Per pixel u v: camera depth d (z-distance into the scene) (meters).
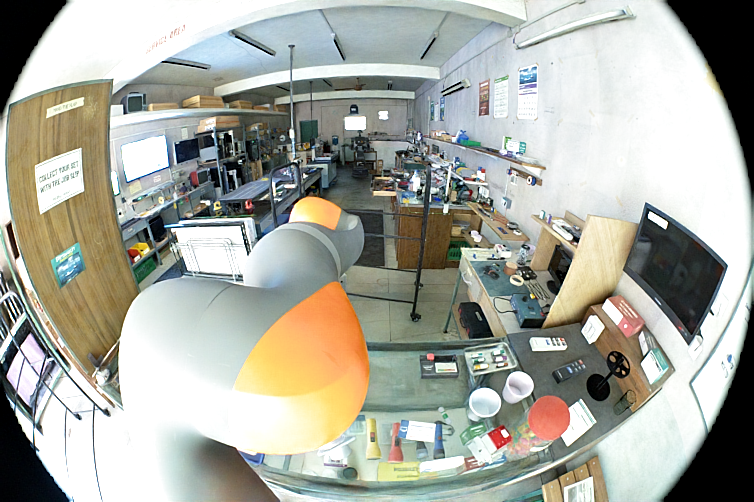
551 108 1.125
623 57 0.376
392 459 0.557
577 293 0.739
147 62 1.187
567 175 1.105
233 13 1.062
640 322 0.469
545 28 0.849
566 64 0.827
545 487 0.449
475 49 2.067
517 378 0.542
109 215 0.539
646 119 0.409
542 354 0.637
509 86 1.593
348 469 0.603
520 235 1.640
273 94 6.346
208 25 1.092
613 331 0.533
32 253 0.174
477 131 2.479
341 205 4.942
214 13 1.030
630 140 0.553
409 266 2.813
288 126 8.790
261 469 0.369
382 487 0.355
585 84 0.741
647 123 0.411
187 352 0.109
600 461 0.428
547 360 0.611
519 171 1.661
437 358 0.677
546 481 0.664
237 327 0.128
